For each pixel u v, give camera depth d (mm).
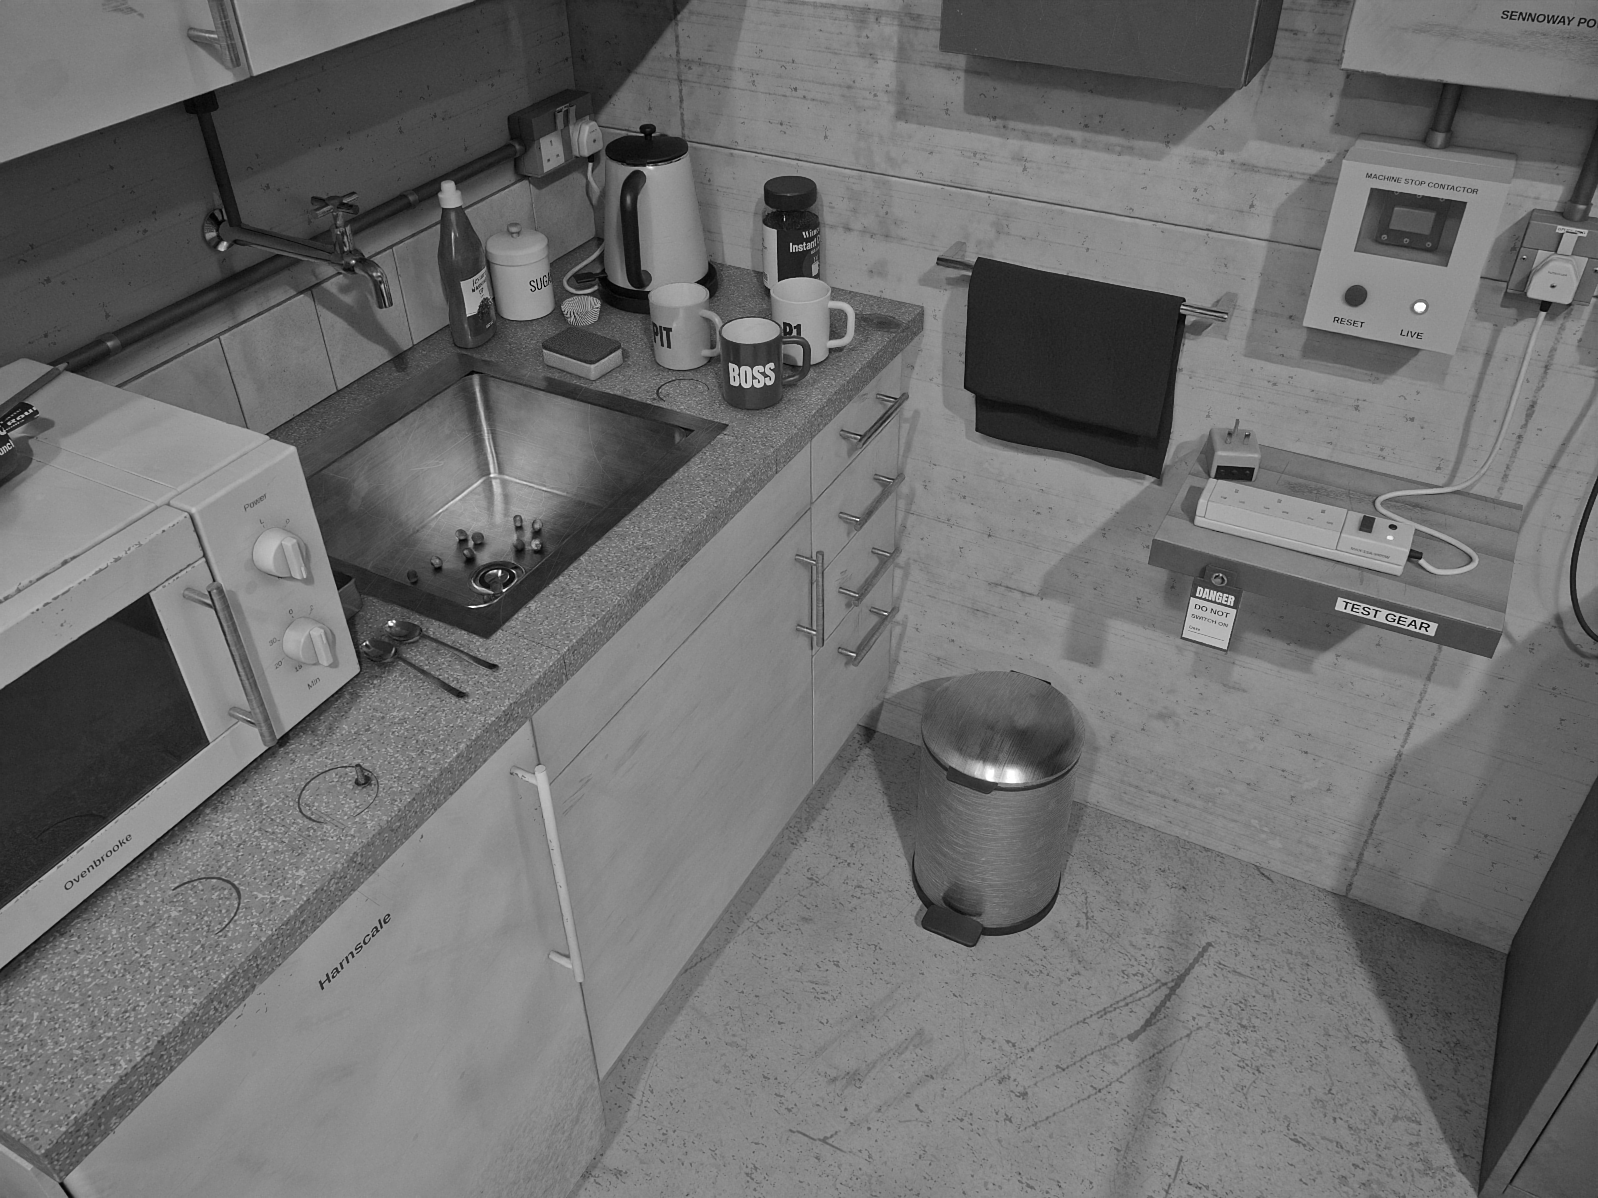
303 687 1180
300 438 1627
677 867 1763
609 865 1579
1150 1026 1965
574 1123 1674
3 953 975
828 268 1962
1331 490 1684
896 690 2395
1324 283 1514
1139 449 1836
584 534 1448
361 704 1230
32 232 1305
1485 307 1549
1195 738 2120
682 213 1847
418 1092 1317
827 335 1755
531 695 1258
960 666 2284
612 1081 1904
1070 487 1969
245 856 1082
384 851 1120
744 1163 1801
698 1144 1824
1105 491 1943
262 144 1519
